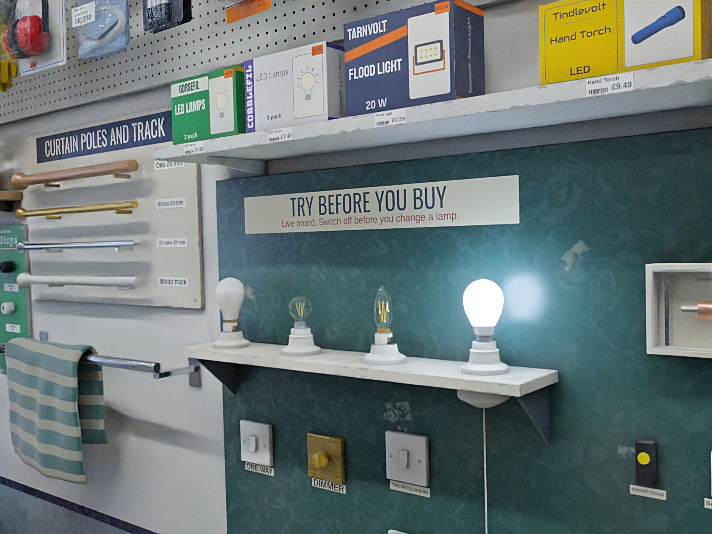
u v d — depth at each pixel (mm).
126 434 1884
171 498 1780
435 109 1063
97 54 1683
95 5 1675
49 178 1933
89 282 1842
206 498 1698
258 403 1549
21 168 2155
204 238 1664
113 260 1866
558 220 1124
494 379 1073
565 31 966
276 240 1496
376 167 1333
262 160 1525
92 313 1957
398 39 1121
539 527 1165
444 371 1149
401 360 1235
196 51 1624
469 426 1236
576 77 960
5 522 2308
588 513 1114
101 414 1807
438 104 1060
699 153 996
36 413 1871
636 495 1068
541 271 1144
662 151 1026
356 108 1175
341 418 1409
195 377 1697
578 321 1111
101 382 1806
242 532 1597
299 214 1454
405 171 1294
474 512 1237
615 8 925
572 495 1129
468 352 1231
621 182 1063
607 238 1079
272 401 1523
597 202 1085
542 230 1140
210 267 1656
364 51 1161
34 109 2057
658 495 1049
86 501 2014
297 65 1243
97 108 1903
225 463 1622
